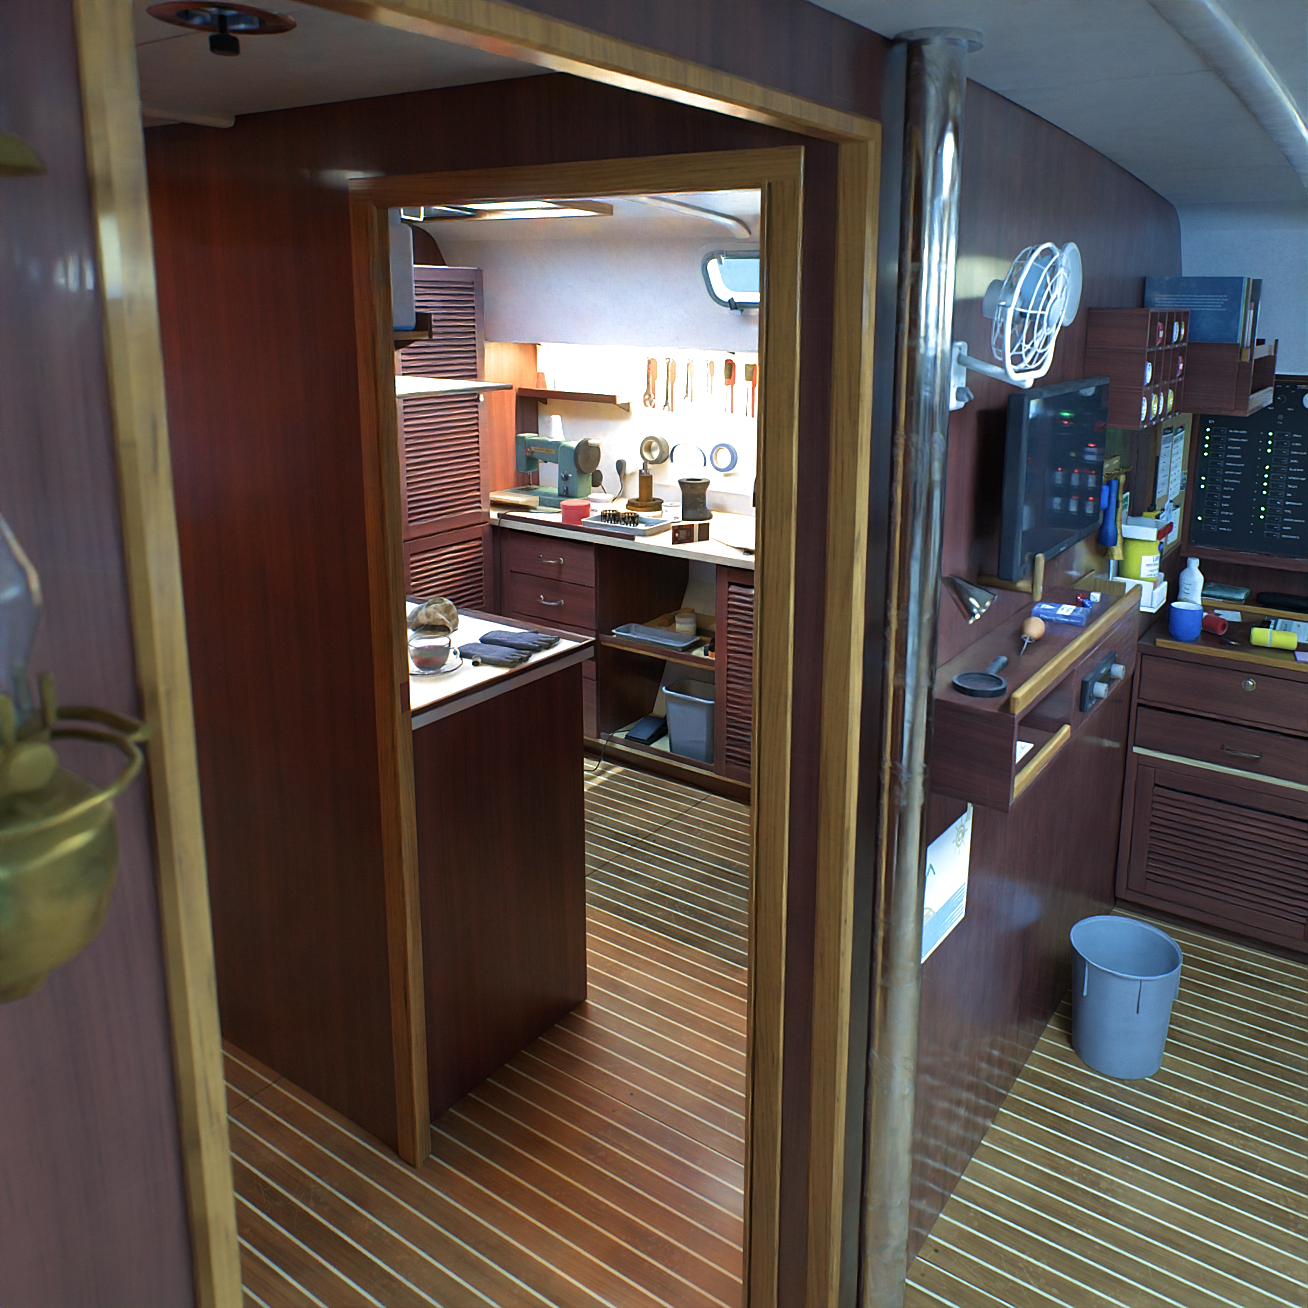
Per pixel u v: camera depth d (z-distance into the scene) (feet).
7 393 1.842
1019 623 6.434
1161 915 9.978
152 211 7.127
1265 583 11.014
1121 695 9.428
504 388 7.428
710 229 11.500
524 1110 7.579
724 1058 8.120
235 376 6.898
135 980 2.155
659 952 9.419
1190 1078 7.969
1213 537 10.685
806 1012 5.152
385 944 6.939
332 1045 7.459
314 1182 6.946
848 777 4.812
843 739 4.791
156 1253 2.262
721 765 12.109
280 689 7.152
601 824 11.682
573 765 8.298
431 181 5.631
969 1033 6.844
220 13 4.112
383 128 5.819
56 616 1.950
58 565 1.943
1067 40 4.364
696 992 8.885
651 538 12.353
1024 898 7.560
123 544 2.036
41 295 1.869
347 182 6.041
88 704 2.016
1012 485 5.544
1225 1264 6.433
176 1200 2.287
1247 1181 7.042
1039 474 5.730
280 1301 6.126
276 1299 6.137
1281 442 10.209
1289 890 9.265
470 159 5.506
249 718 7.409
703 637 13.085
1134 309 7.051
